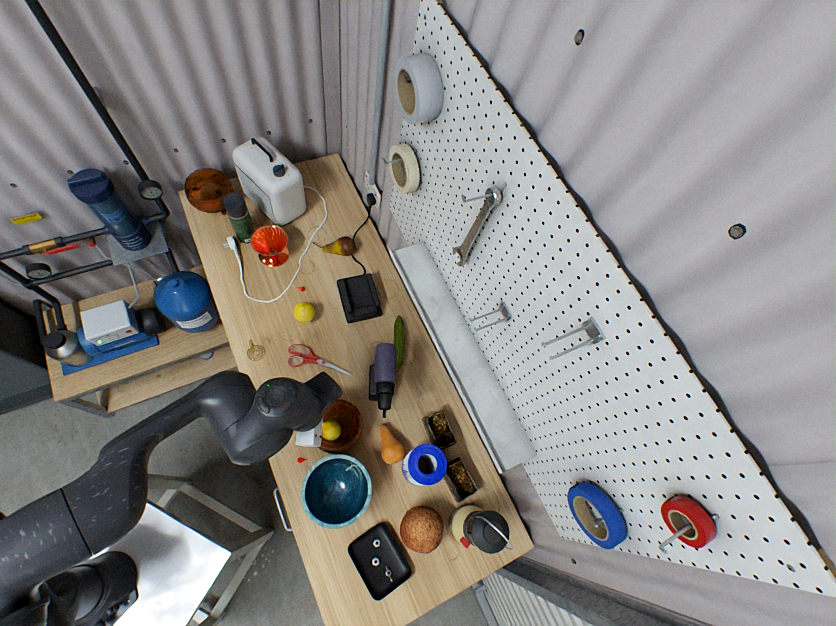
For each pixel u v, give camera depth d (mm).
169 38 1080
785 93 363
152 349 1758
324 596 1099
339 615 1088
